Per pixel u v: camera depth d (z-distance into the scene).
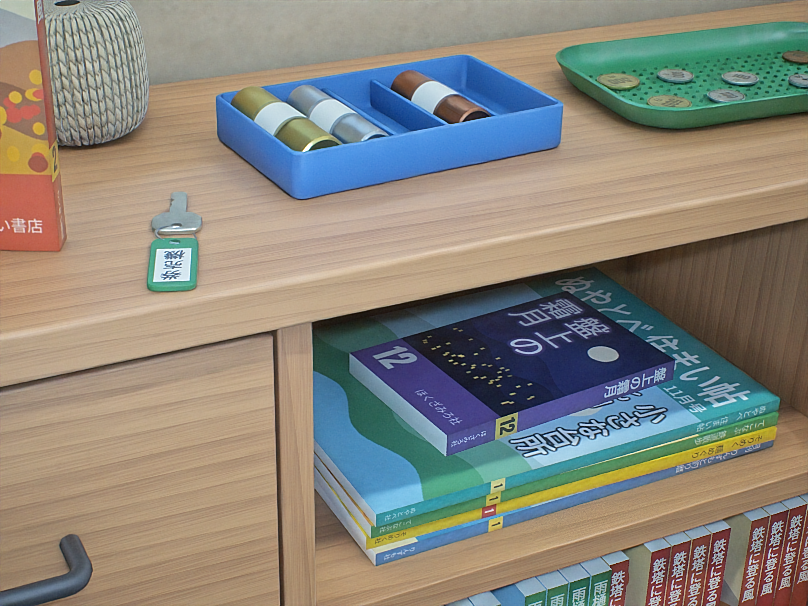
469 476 0.812
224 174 0.751
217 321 0.634
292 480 0.702
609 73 0.902
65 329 0.602
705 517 0.862
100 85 0.757
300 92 0.795
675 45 0.933
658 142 0.806
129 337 0.617
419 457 0.828
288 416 0.684
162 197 0.723
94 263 0.653
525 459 0.828
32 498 0.640
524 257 0.697
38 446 0.630
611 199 0.731
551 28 1.008
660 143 0.804
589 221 0.707
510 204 0.723
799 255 0.920
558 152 0.789
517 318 0.952
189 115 0.831
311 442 0.697
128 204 0.714
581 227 0.705
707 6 1.062
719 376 0.918
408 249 0.673
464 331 0.934
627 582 0.916
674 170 0.768
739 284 0.983
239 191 0.731
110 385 0.633
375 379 0.883
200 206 0.713
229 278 0.642
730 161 0.782
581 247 0.710
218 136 0.793
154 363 0.638
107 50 0.753
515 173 0.760
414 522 0.796
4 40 0.616
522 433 0.853
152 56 0.885
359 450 0.833
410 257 0.667
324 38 0.932
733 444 0.887
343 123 0.754
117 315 0.611
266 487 0.697
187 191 0.730
